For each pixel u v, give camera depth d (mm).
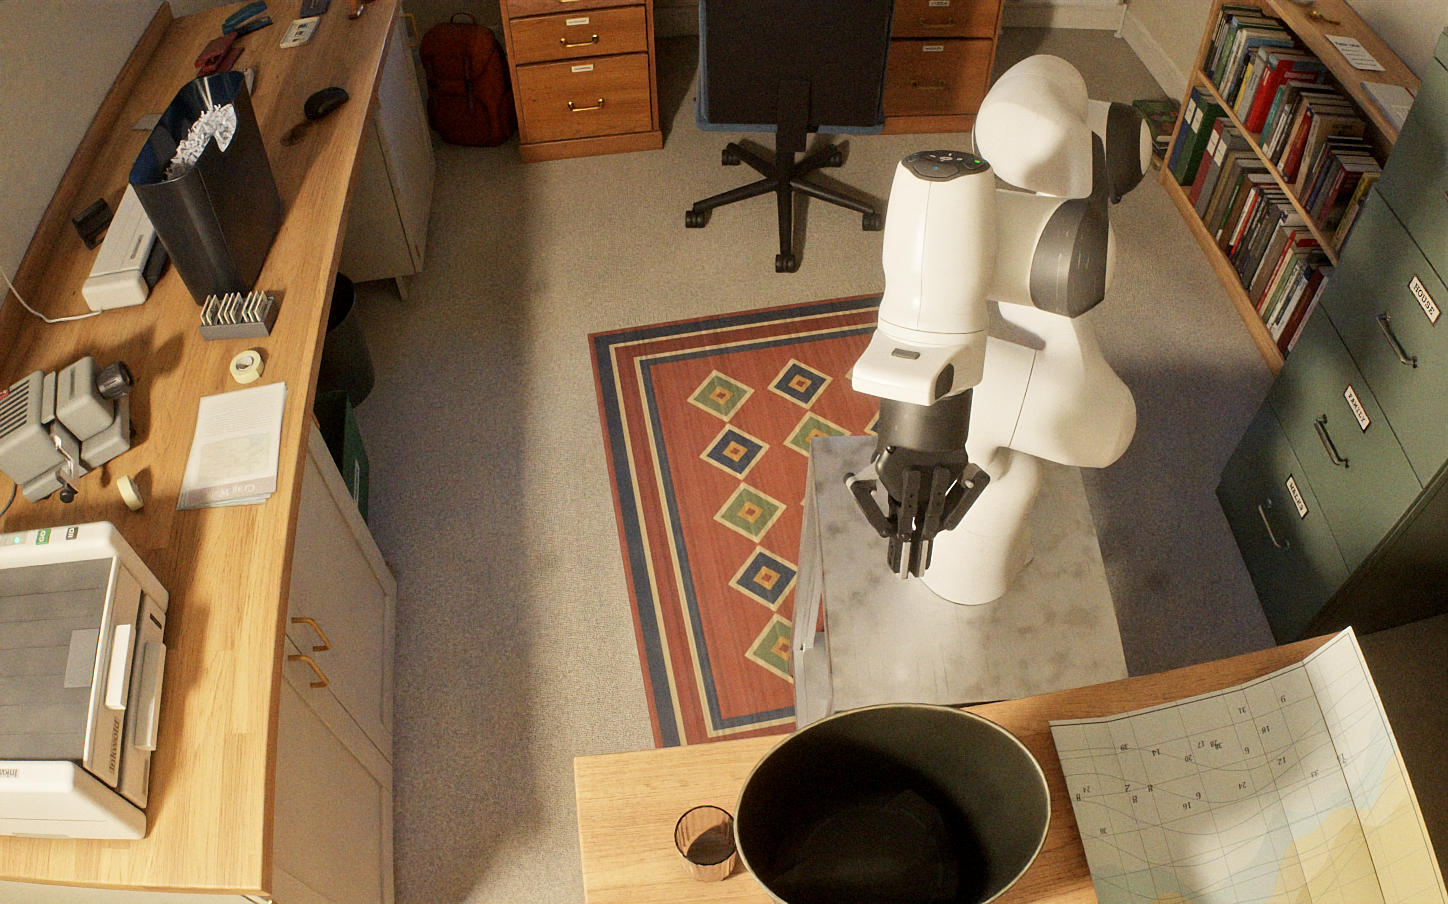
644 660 2087
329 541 1676
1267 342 2558
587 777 1134
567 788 1923
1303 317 2384
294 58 2135
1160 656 2085
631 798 1120
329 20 2238
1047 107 945
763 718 2012
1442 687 2001
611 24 2696
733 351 2586
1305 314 2372
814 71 2239
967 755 913
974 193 738
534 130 2951
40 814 989
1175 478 2365
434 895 1781
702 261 2787
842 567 1355
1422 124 1406
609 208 2923
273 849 1212
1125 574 2208
